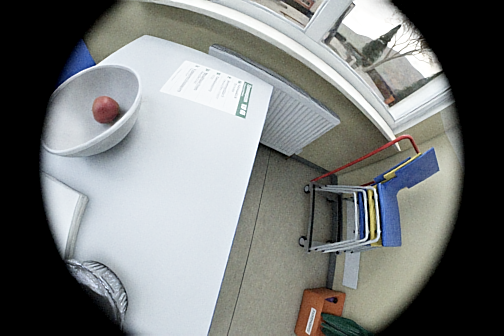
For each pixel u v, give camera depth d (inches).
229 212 11.97
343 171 56.98
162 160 11.22
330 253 47.39
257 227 40.76
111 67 8.07
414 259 20.01
